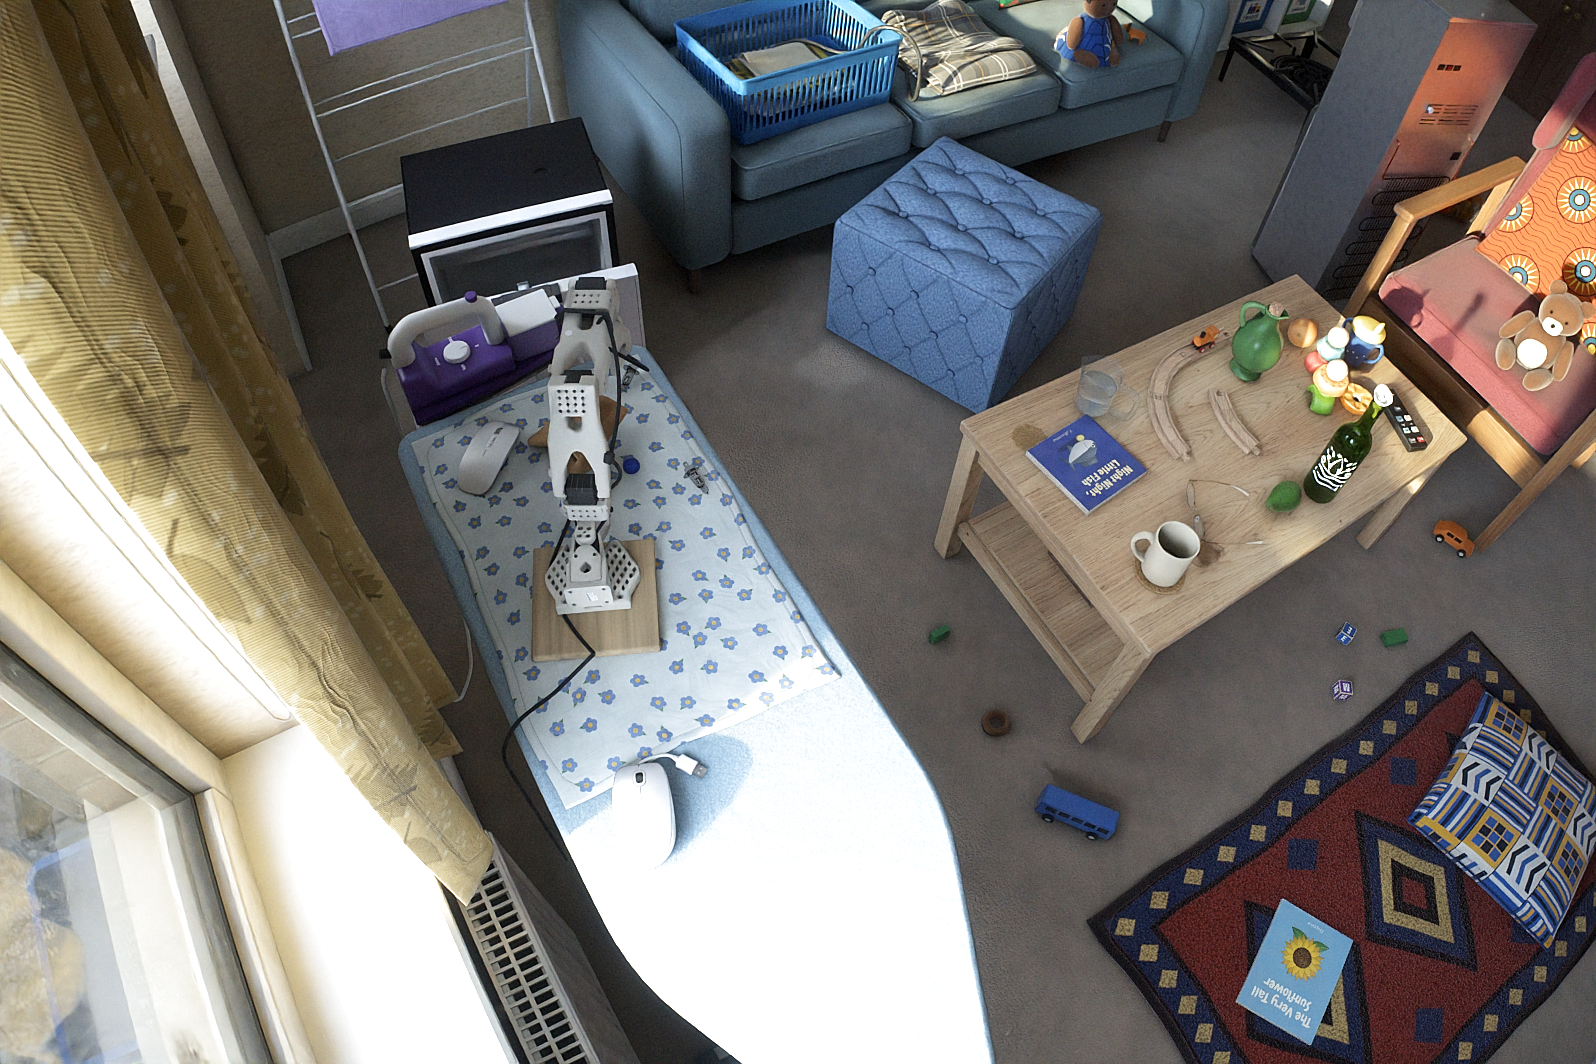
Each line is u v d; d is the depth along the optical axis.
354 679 0.640
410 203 2.047
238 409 0.575
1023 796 1.951
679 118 2.206
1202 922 1.800
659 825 0.980
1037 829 1.912
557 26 2.709
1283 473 1.887
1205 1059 1.644
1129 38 2.849
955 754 1.998
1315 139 2.518
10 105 0.287
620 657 1.122
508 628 1.134
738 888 0.981
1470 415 2.230
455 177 2.102
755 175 2.401
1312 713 2.070
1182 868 1.859
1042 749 2.010
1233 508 1.831
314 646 0.586
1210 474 1.876
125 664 0.811
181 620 0.775
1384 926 1.788
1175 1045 1.667
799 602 1.174
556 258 2.517
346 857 0.951
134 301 0.378
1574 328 1.933
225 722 0.955
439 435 1.290
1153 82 2.888
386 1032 0.855
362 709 0.661
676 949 0.942
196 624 0.829
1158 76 2.877
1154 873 1.853
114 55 0.424
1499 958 1.739
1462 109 2.200
